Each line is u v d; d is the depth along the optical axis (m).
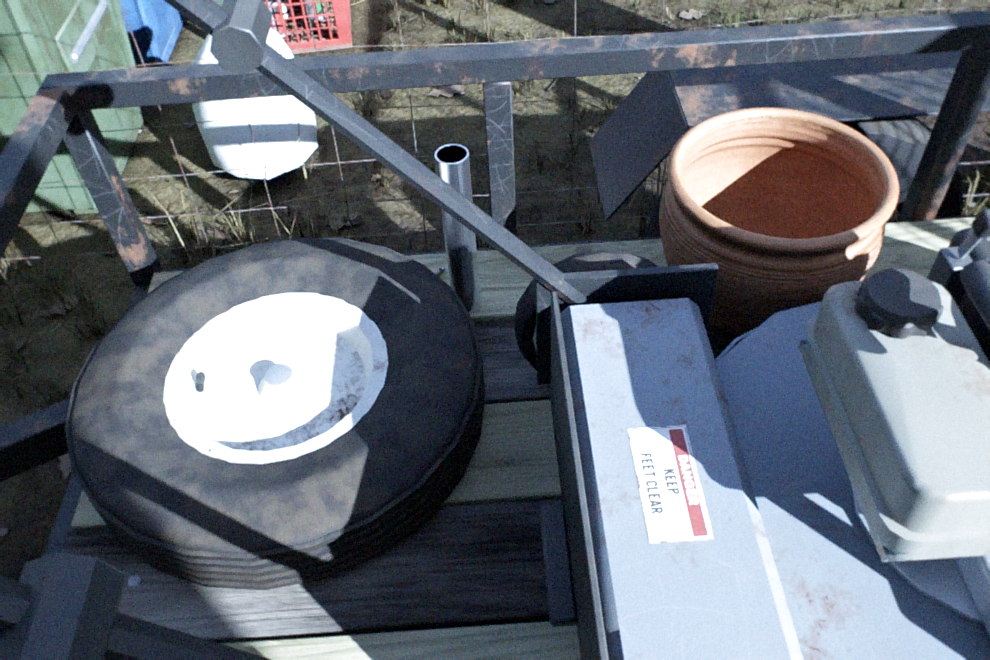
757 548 0.660
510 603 0.893
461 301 1.162
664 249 1.067
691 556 0.658
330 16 2.695
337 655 0.864
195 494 0.874
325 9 2.475
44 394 1.703
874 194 1.009
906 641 0.681
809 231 1.149
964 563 0.699
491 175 1.177
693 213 0.964
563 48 1.055
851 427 0.641
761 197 1.167
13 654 0.309
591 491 0.707
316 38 2.626
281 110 1.977
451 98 2.363
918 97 1.243
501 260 1.251
